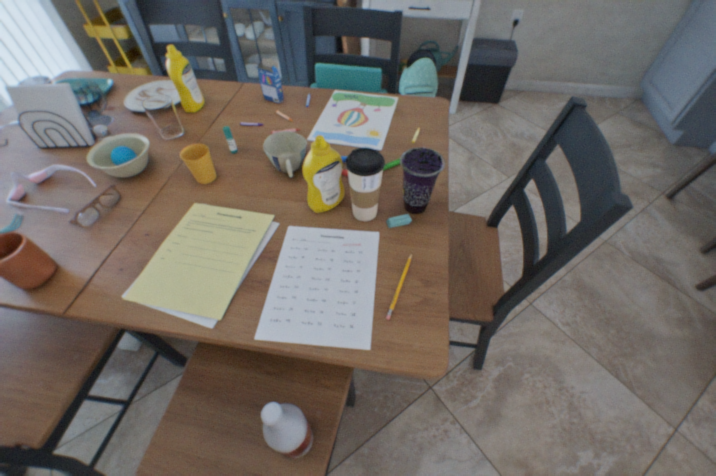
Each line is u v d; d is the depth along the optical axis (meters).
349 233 0.783
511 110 2.514
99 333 0.952
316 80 1.466
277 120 1.086
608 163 0.685
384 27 1.280
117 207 0.844
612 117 2.442
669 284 1.561
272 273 0.716
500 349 1.376
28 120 0.961
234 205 0.845
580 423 1.204
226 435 0.789
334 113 1.107
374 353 0.606
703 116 2.057
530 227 0.940
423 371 0.585
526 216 0.974
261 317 0.651
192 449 0.772
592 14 2.253
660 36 2.283
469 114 2.484
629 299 1.514
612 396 1.260
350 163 0.688
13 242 0.686
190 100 1.085
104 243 0.771
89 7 2.659
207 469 0.748
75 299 0.684
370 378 1.308
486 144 2.251
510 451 1.152
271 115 1.105
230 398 0.840
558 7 2.254
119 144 0.934
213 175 0.895
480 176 2.048
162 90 1.201
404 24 2.484
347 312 0.656
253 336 0.628
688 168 2.078
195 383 0.864
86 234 0.789
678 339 1.395
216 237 0.771
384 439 1.178
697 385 1.281
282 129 1.054
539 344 1.387
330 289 0.689
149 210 0.837
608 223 0.639
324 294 0.682
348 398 1.141
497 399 1.257
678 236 1.740
